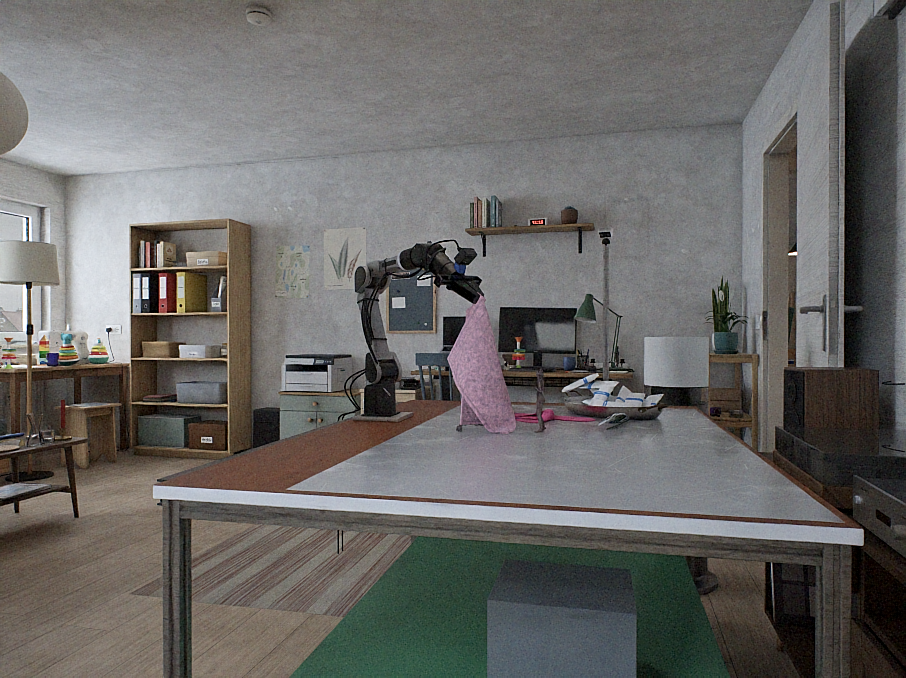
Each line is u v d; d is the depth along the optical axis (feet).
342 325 16.286
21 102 9.940
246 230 16.673
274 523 3.163
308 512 3.120
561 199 14.852
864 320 7.008
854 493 3.960
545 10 9.087
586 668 3.952
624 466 3.749
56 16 9.250
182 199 17.469
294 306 16.628
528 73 11.255
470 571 6.445
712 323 12.758
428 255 5.381
